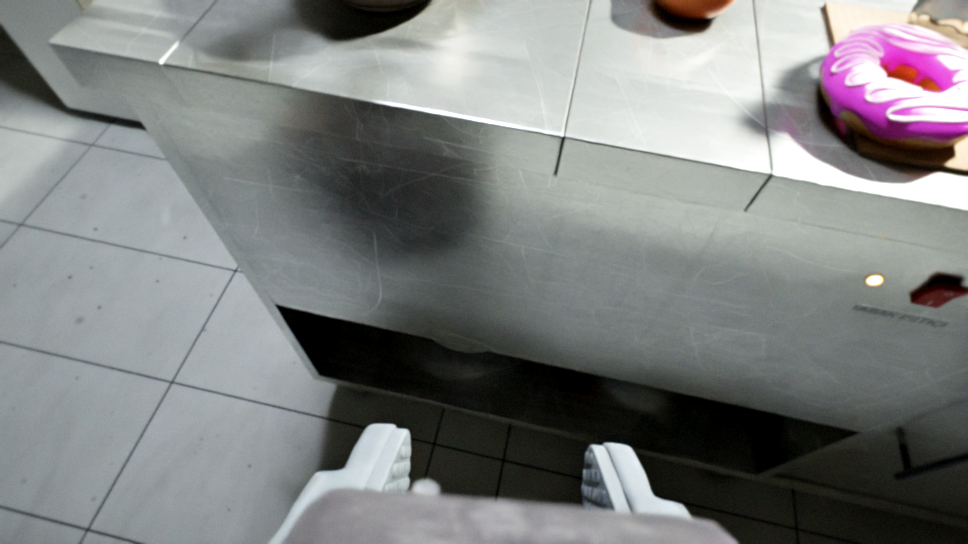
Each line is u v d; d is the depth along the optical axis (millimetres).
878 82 322
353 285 650
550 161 361
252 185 516
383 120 363
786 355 566
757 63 390
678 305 530
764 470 906
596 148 342
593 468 121
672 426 975
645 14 418
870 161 338
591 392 1005
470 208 472
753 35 409
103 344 1197
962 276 410
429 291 620
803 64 391
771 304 495
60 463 1056
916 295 437
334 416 1129
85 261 1313
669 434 967
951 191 327
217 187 532
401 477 123
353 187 483
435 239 526
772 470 890
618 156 344
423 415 1138
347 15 402
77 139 1535
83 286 1275
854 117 333
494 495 1056
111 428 1097
